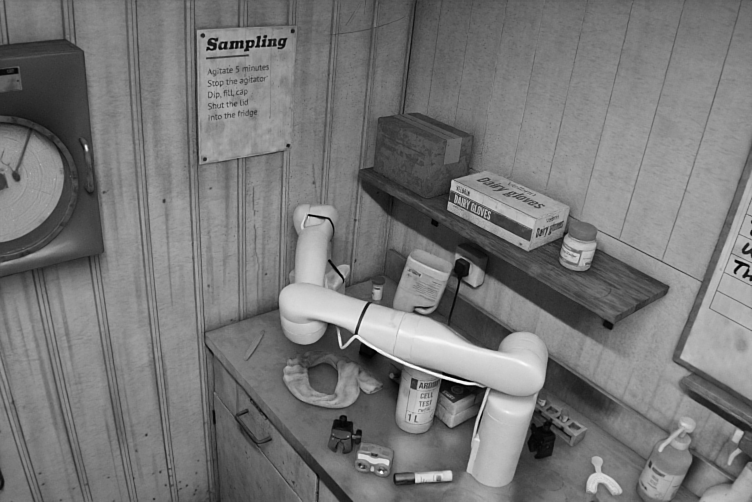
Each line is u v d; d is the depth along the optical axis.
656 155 1.179
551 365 1.500
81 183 1.130
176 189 1.403
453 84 1.551
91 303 1.390
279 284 1.721
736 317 1.111
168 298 1.517
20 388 1.363
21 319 1.297
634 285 1.208
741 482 1.064
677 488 1.206
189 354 1.633
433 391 1.308
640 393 1.334
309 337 1.217
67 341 1.391
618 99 1.213
